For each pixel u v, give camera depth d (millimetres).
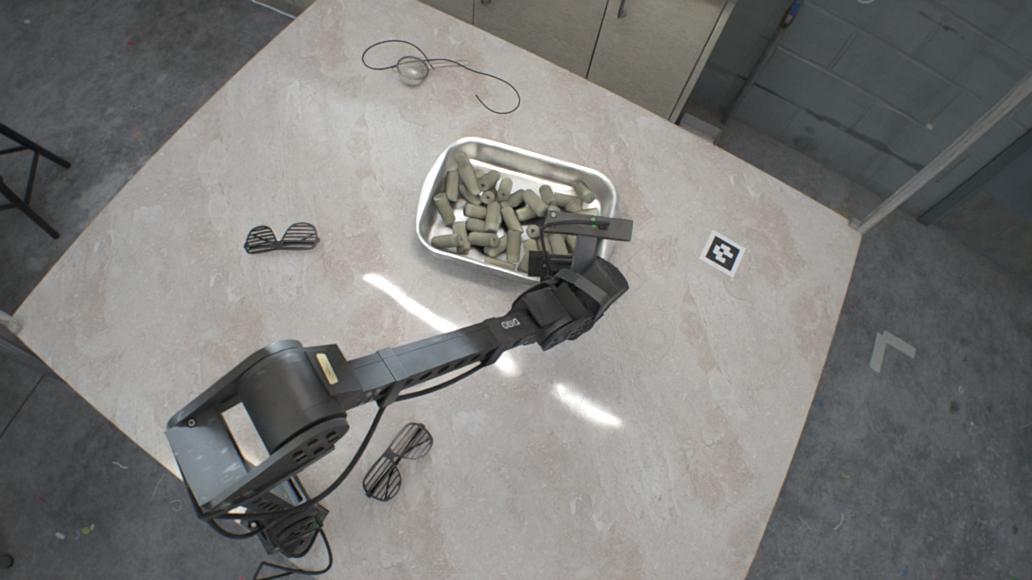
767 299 1106
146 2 2257
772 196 1210
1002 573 1553
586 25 1530
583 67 1665
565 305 782
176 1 2266
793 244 1164
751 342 1066
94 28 2180
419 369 535
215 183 1112
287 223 1089
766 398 1022
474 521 900
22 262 1728
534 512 913
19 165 1880
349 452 927
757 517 932
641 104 1671
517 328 679
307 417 409
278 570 1445
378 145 1178
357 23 1319
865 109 1866
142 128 1984
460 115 1227
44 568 1359
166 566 1413
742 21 1849
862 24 1627
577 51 1624
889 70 1697
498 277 1078
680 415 998
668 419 993
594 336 1046
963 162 1793
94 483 1478
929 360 1856
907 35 1569
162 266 1031
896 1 1507
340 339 1005
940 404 1790
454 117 1223
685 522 922
